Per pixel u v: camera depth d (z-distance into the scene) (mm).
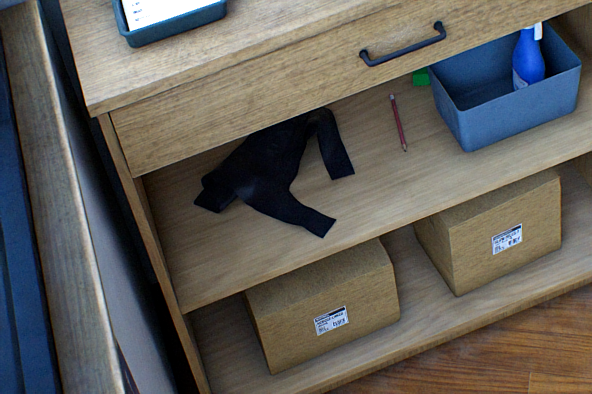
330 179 2064
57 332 1174
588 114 2056
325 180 2064
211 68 1587
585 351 2196
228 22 1634
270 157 2111
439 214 2133
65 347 1157
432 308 2230
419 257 2333
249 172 2080
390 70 1710
